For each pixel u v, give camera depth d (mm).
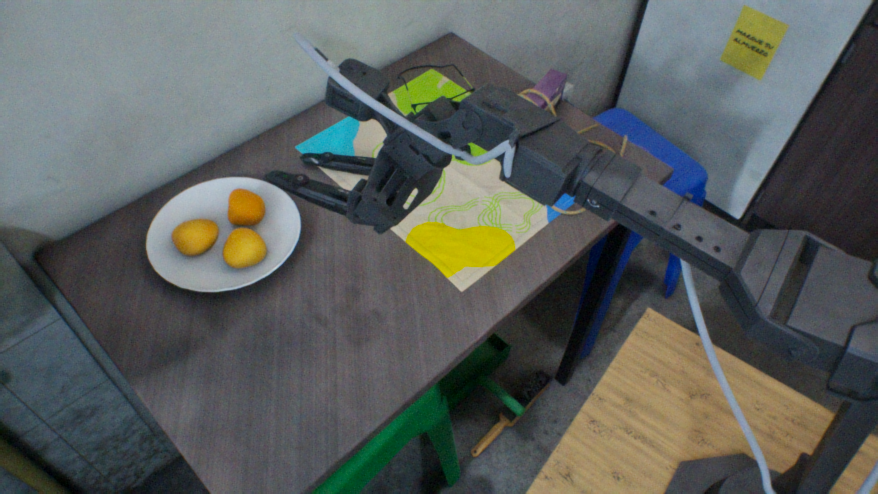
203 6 861
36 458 1132
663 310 1775
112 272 880
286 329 835
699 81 1791
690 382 896
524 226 958
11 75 741
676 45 1783
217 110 978
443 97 584
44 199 861
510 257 923
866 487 517
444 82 1165
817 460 564
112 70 823
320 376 795
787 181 1763
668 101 1901
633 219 507
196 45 888
